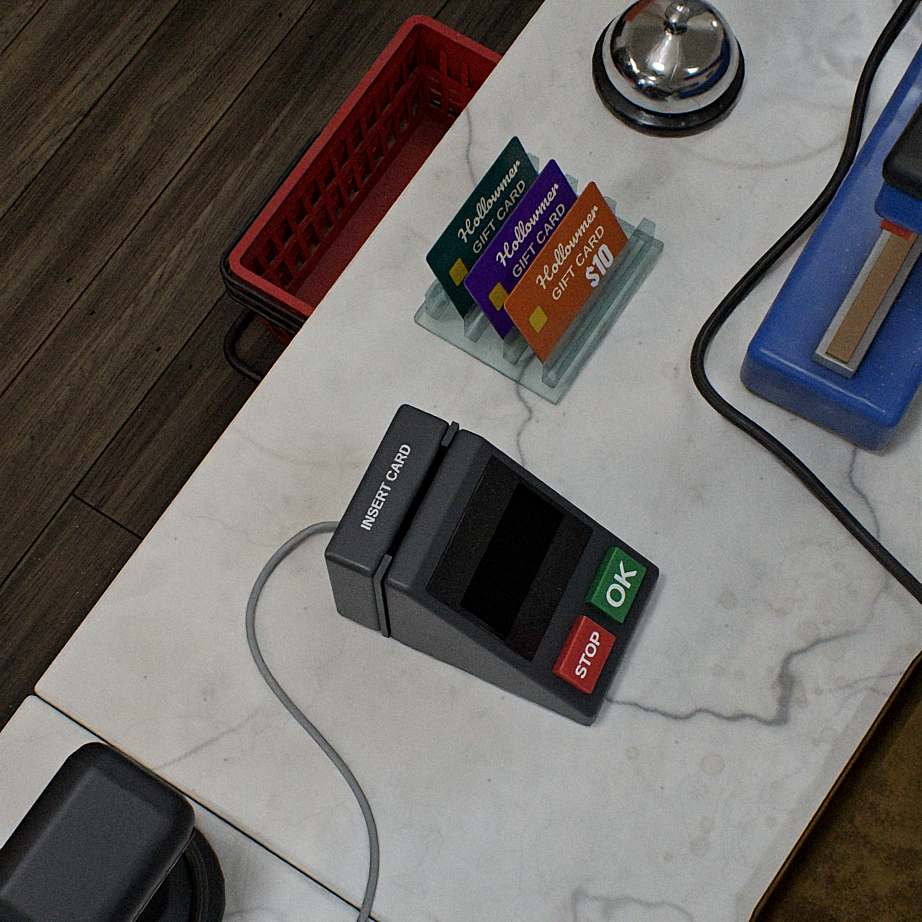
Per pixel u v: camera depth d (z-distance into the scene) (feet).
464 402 3.292
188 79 7.013
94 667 3.133
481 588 2.905
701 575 3.182
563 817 3.043
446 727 3.095
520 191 3.317
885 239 3.177
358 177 6.508
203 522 3.219
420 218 3.416
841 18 3.557
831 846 3.012
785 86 3.507
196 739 3.090
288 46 7.060
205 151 6.908
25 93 6.996
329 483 3.242
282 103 6.976
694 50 3.372
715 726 3.093
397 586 2.845
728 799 3.052
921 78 3.321
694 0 3.419
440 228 3.409
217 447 3.266
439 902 2.998
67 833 2.510
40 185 6.864
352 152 6.381
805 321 3.162
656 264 3.382
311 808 3.050
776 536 3.205
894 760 3.059
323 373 3.313
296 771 3.071
